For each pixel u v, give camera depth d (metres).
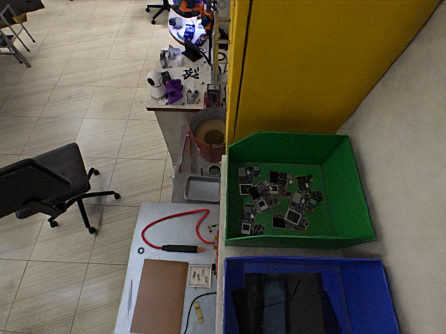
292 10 0.265
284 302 0.385
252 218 0.454
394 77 0.322
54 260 1.618
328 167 0.478
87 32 2.815
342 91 0.375
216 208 0.934
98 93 2.350
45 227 1.722
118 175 1.929
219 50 1.523
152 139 2.099
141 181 1.907
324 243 0.370
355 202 0.377
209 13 1.456
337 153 0.442
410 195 0.288
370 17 0.268
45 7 3.065
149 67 2.537
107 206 1.805
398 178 0.309
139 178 1.919
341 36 0.291
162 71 1.417
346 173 0.408
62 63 2.551
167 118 1.403
